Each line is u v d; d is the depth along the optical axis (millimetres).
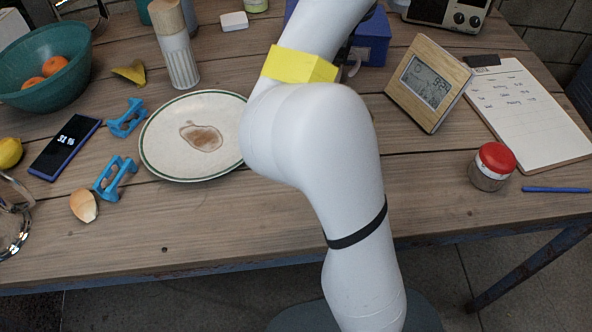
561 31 1395
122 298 1229
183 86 643
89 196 521
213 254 492
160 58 704
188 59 599
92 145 592
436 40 729
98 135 603
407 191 537
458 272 1262
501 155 493
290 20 296
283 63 299
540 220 520
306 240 501
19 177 566
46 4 1046
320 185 275
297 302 1222
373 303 375
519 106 625
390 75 664
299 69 295
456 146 580
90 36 597
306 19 290
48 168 559
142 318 1196
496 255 1291
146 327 1181
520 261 1278
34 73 671
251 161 312
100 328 1177
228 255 491
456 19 701
